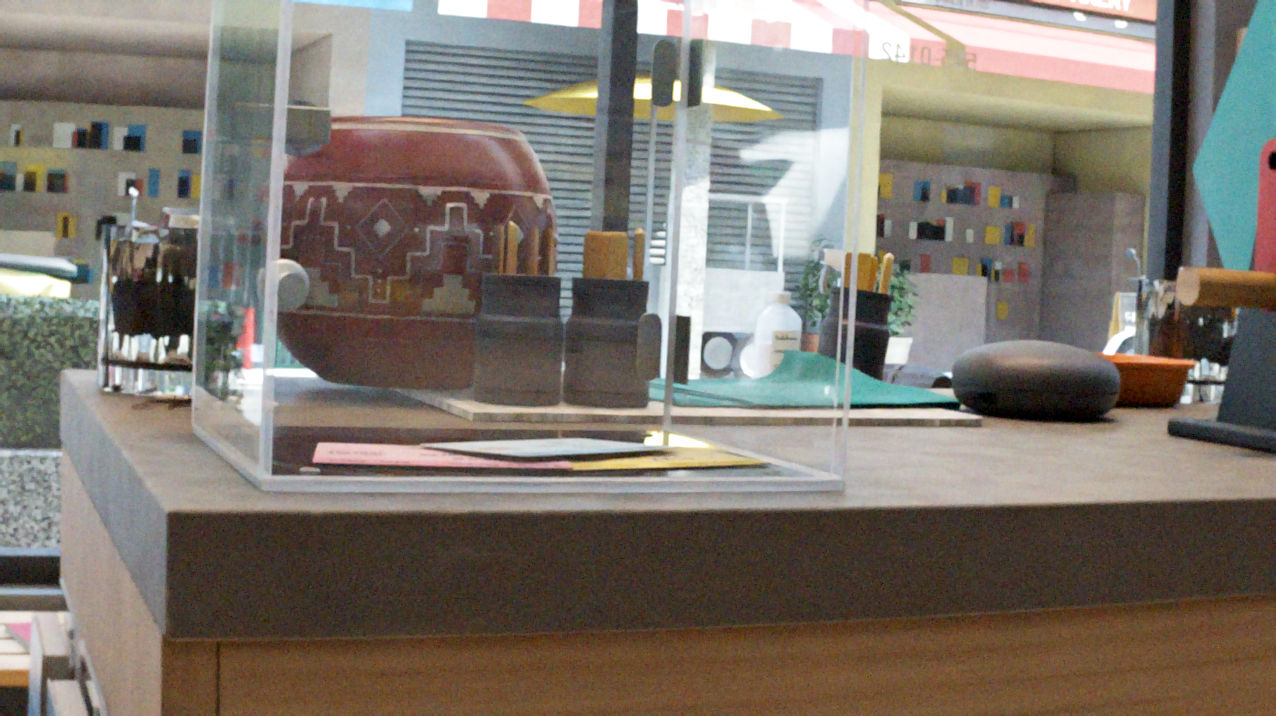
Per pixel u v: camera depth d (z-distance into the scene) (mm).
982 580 611
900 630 614
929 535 602
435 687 550
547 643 563
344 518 523
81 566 813
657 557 563
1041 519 619
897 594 598
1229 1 3210
